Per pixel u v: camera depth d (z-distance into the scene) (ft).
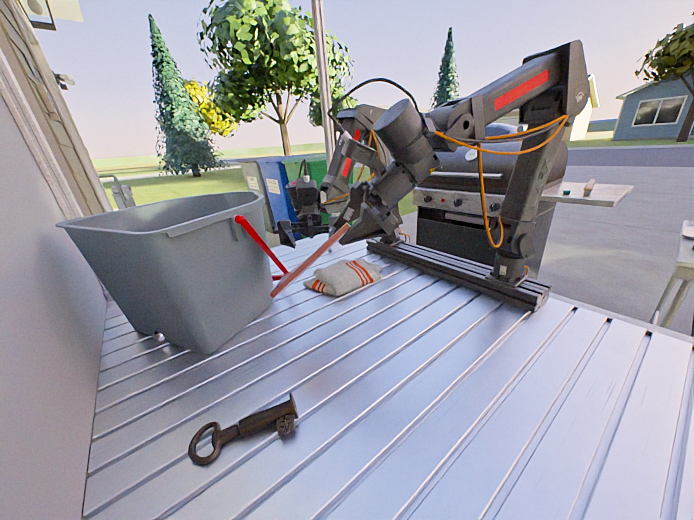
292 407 1.229
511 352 1.584
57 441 1.021
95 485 1.082
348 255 3.120
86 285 2.075
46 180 2.093
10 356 0.949
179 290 1.487
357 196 1.614
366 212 1.296
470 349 1.628
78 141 8.479
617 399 1.273
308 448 1.159
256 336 1.878
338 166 2.278
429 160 1.343
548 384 1.369
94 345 1.761
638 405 1.236
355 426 1.275
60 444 1.032
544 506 0.928
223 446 1.191
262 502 1.025
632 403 1.247
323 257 3.115
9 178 1.483
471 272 2.253
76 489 1.022
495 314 1.925
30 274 1.305
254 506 1.011
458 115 1.311
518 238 1.839
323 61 3.173
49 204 1.960
